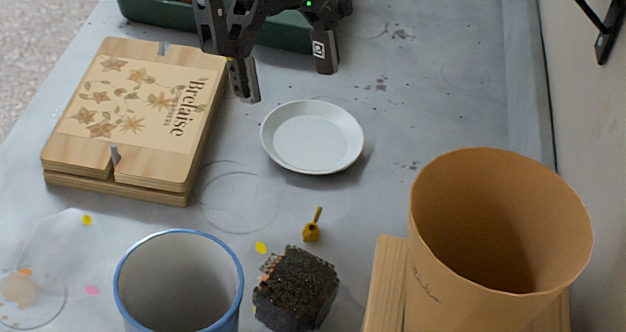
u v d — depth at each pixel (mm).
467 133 724
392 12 882
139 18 847
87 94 707
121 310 389
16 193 658
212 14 518
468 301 316
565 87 590
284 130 719
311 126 724
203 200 656
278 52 819
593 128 495
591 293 433
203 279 456
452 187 378
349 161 675
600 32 487
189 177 639
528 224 372
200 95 708
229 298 442
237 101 756
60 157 644
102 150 651
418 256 332
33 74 2020
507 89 768
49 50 2103
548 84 651
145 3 825
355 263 605
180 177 628
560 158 567
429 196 371
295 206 651
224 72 747
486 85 781
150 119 682
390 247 454
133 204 651
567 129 562
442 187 374
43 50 2103
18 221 633
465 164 370
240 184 670
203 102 700
